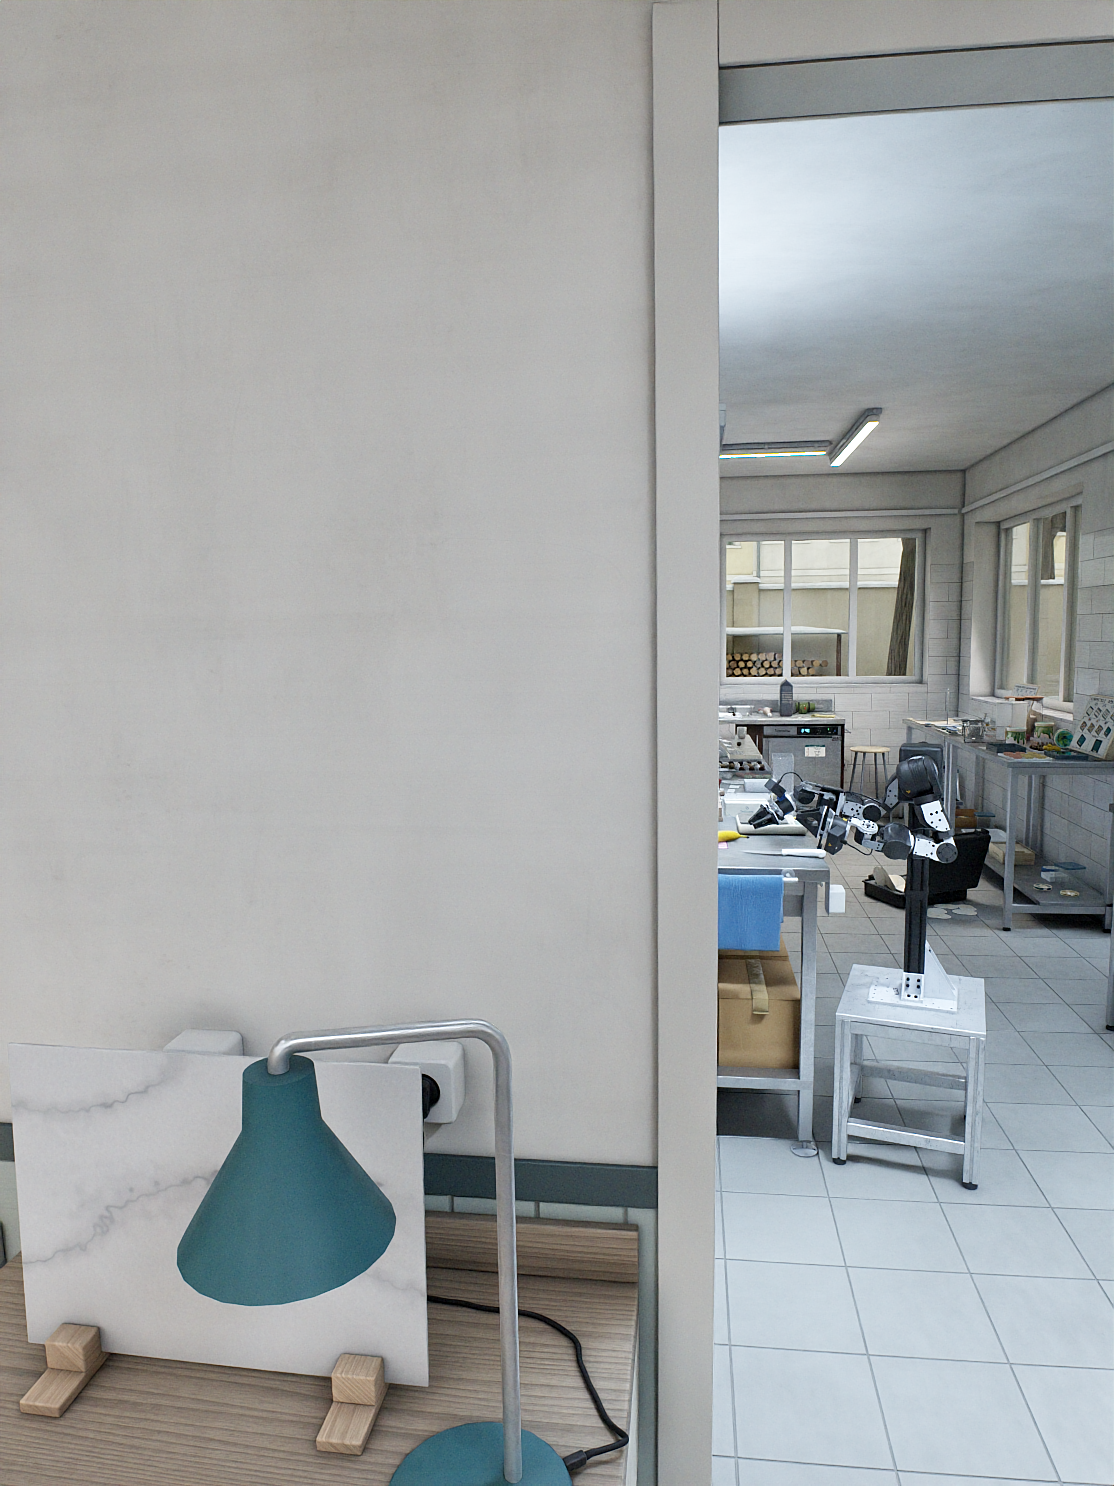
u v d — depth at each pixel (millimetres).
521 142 888
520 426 920
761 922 2682
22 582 1010
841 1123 2775
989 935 4859
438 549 945
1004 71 858
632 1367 884
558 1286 988
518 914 979
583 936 973
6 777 1040
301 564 966
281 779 996
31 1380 860
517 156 890
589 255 892
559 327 904
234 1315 859
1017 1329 2104
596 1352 894
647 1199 989
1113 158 2501
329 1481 755
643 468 909
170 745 1009
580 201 888
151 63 925
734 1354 2056
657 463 896
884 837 2626
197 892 1025
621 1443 775
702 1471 1016
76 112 941
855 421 5762
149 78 927
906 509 7654
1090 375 4719
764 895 2670
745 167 2559
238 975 1030
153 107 930
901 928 5005
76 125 943
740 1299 2231
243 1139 608
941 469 7540
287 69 909
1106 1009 3696
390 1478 757
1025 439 6188
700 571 903
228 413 957
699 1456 1014
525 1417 818
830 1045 3609
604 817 955
